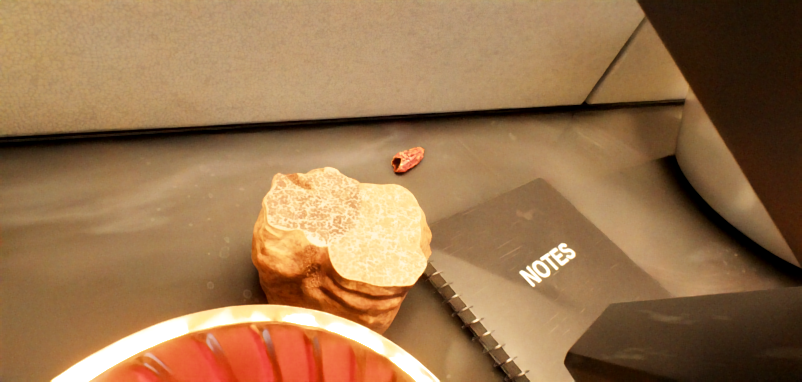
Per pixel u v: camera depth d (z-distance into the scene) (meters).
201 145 0.275
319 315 0.126
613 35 0.434
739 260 0.402
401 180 0.317
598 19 0.403
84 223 0.214
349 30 0.277
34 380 0.164
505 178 0.365
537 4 0.347
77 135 0.247
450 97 0.376
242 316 0.118
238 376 0.121
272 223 0.179
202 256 0.223
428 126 0.380
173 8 0.217
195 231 0.231
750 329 0.070
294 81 0.284
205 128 0.290
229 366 0.119
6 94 0.208
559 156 0.422
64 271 0.195
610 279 0.301
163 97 0.247
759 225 0.398
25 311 0.179
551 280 0.281
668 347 0.077
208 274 0.217
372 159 0.323
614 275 0.306
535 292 0.268
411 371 0.124
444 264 0.259
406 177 0.322
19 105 0.214
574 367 0.090
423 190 0.318
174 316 0.198
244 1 0.232
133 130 0.261
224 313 0.117
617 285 0.299
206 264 0.221
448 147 0.368
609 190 0.410
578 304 0.274
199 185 0.253
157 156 0.257
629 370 0.078
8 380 0.162
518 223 0.310
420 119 0.383
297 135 0.313
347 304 0.177
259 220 0.185
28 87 0.210
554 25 0.377
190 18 0.225
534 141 0.426
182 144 0.270
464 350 0.237
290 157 0.295
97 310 0.189
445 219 0.286
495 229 0.297
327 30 0.270
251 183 0.267
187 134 0.277
